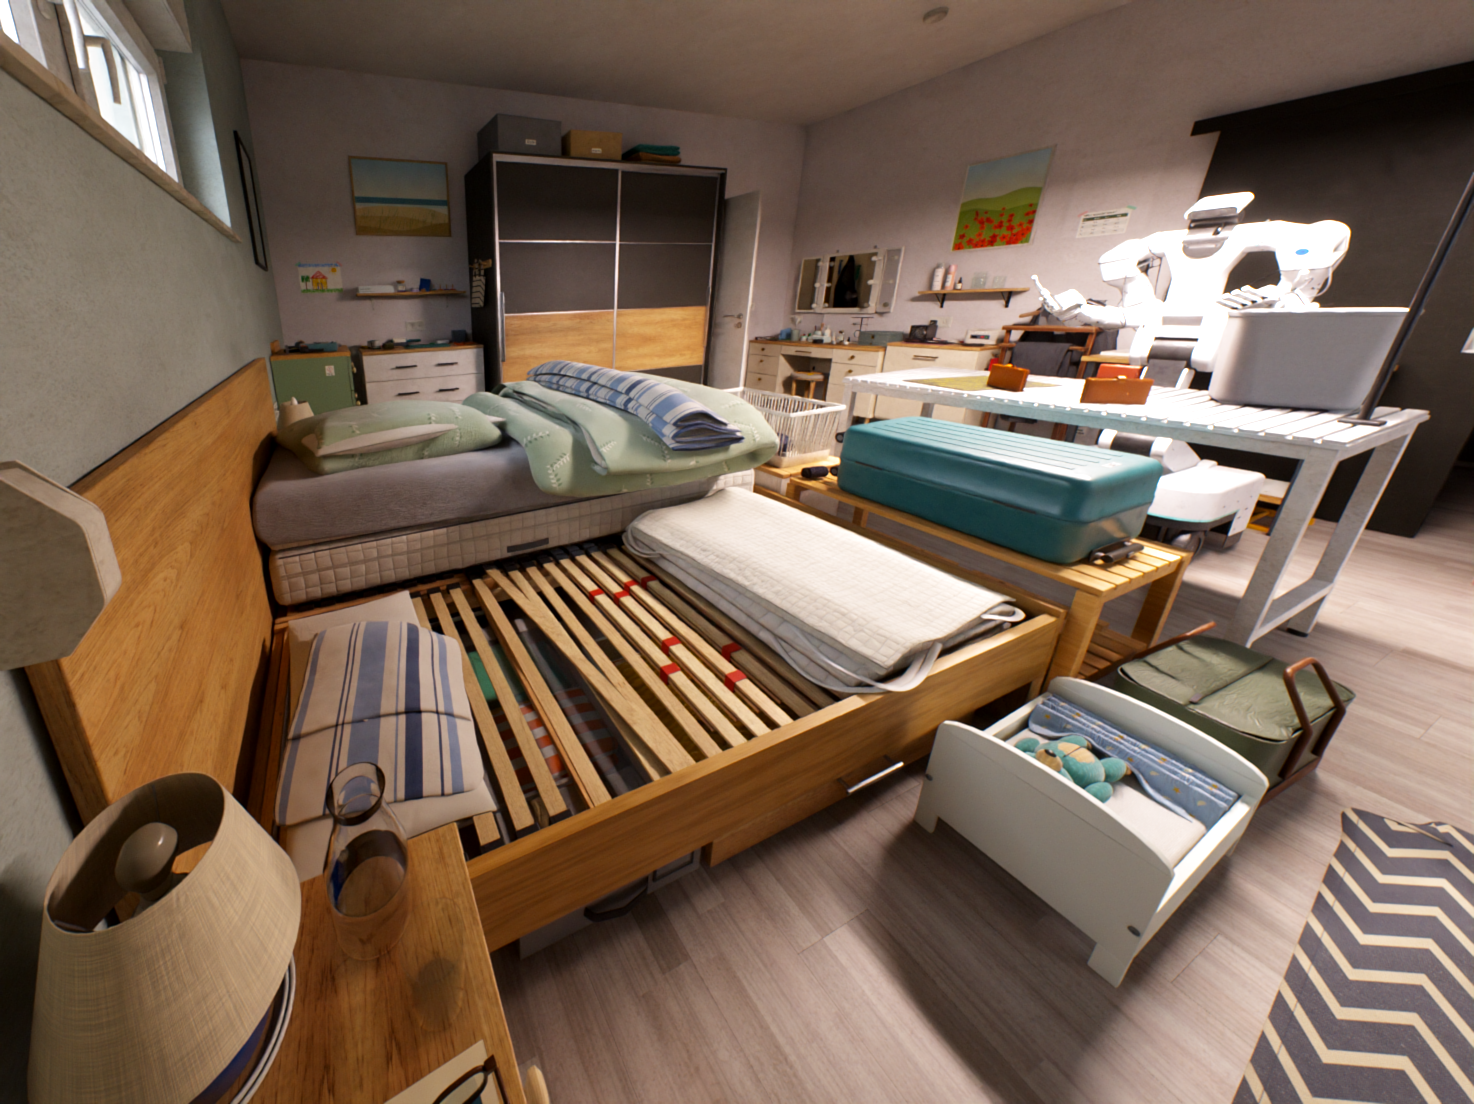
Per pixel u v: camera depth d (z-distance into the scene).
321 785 0.847
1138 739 1.090
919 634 1.094
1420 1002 0.799
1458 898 0.930
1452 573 1.934
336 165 3.366
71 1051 0.340
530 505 1.699
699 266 3.918
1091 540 1.290
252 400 1.656
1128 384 1.591
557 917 0.816
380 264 3.626
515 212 3.256
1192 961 0.860
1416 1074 0.728
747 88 3.754
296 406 2.259
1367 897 0.936
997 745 0.940
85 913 0.443
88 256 0.696
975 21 2.925
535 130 3.282
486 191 3.249
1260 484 2.053
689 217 3.773
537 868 0.766
